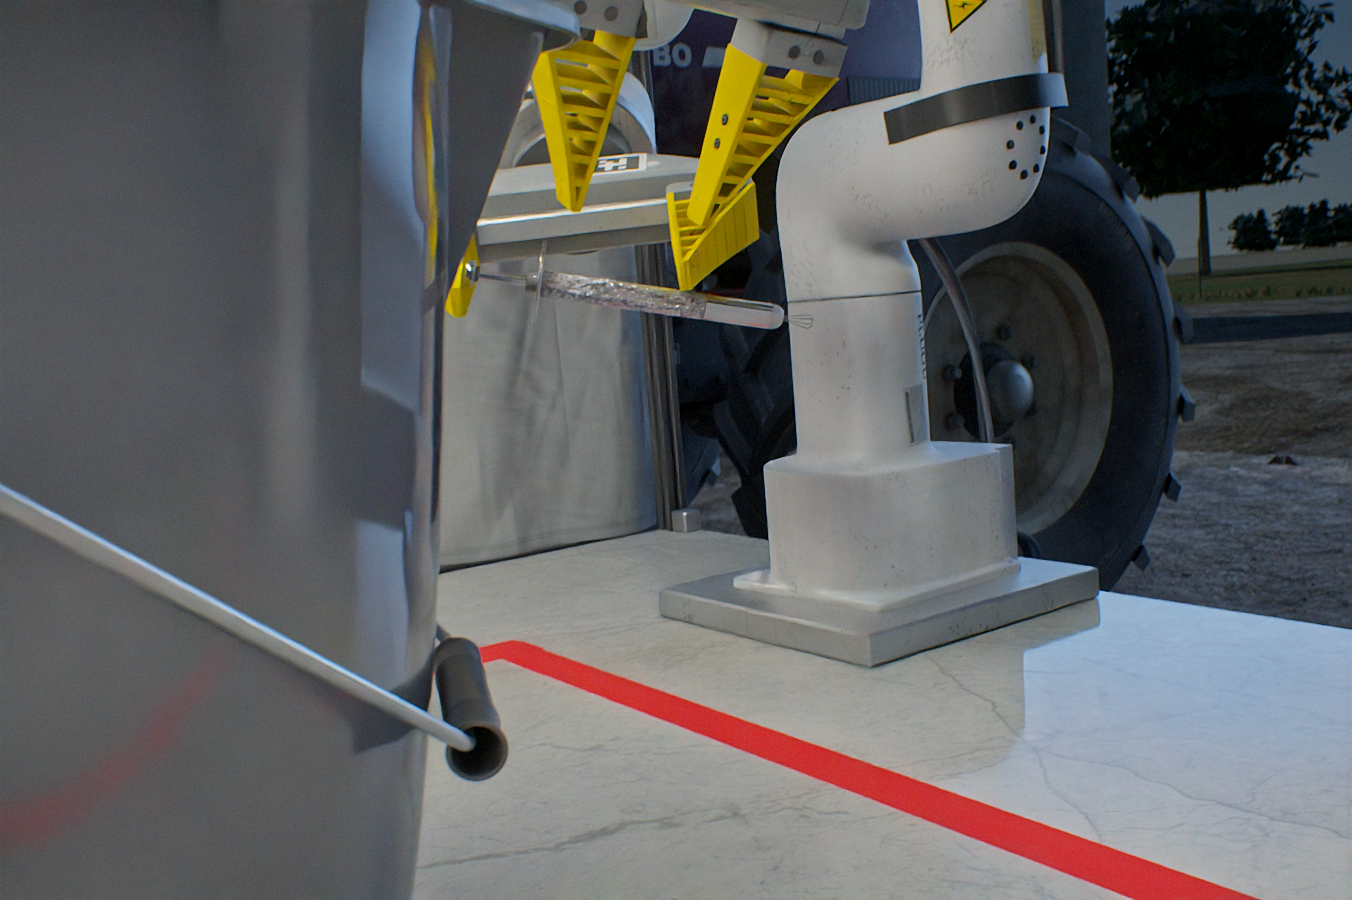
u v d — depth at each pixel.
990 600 0.745
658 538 1.126
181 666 0.241
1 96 0.205
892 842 0.477
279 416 0.252
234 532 0.246
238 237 0.239
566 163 0.455
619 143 0.589
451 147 0.320
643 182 0.555
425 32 0.291
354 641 0.280
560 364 1.126
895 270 0.766
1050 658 0.686
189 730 0.244
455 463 1.077
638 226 0.559
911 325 0.776
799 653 0.734
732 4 0.457
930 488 0.760
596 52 0.443
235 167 0.236
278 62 0.242
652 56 3.107
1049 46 0.713
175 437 0.233
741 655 0.740
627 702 0.670
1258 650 0.670
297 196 0.250
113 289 0.221
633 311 1.159
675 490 1.158
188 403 0.234
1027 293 3.057
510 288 1.089
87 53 0.213
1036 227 2.905
